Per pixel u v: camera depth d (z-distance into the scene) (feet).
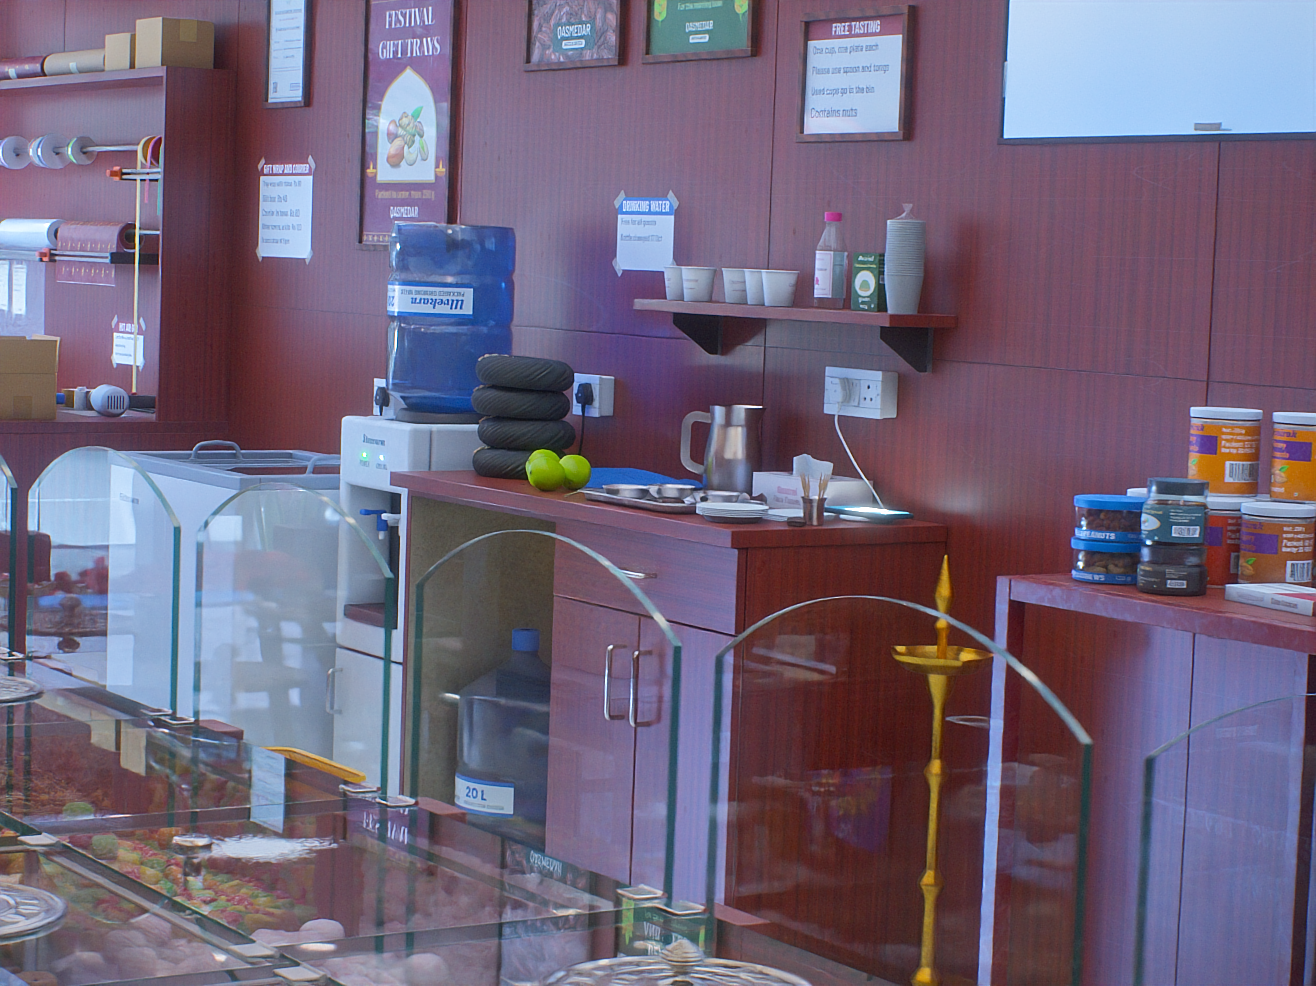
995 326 16.566
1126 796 15.704
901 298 16.782
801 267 18.130
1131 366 15.619
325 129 23.598
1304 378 14.554
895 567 16.769
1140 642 15.593
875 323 16.697
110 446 24.669
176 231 24.819
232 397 25.167
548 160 20.668
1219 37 15.018
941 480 16.999
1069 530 16.061
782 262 18.299
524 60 20.824
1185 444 15.280
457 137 21.768
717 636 16.345
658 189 19.479
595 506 17.321
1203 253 15.144
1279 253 14.685
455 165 21.800
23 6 29.202
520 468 19.106
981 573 16.705
